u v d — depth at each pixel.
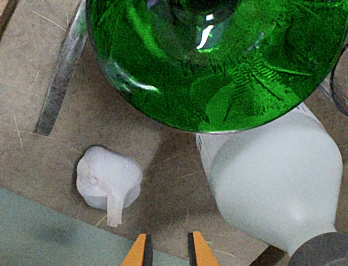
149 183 0.392
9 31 0.301
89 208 0.399
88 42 0.315
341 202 0.470
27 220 0.358
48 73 0.324
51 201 0.389
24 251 0.326
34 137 0.352
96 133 0.357
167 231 0.427
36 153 0.360
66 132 0.353
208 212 0.420
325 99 0.368
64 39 0.311
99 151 0.339
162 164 0.382
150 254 0.139
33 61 0.317
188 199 0.408
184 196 0.405
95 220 0.408
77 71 0.326
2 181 0.371
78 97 0.338
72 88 0.333
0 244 0.316
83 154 0.366
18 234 0.337
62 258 0.347
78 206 0.396
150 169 0.383
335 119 0.382
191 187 0.400
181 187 0.399
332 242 0.183
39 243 0.344
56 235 0.366
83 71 0.327
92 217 0.405
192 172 0.391
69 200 0.391
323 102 0.370
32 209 0.373
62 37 0.310
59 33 0.308
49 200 0.388
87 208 0.398
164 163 0.382
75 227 0.390
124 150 0.370
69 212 0.399
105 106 0.345
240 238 0.447
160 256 0.430
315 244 0.186
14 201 0.367
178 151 0.377
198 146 0.295
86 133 0.356
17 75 0.321
